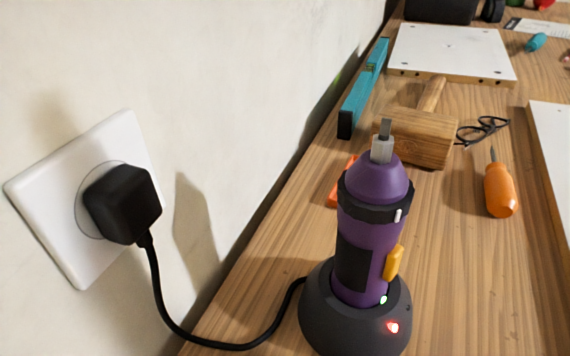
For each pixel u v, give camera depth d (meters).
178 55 0.261
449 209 0.451
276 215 0.448
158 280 0.262
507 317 0.336
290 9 0.433
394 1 1.305
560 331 0.325
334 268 0.293
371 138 0.522
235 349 0.312
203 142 0.317
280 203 0.465
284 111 0.490
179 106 0.275
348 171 0.234
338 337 0.288
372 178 0.216
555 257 0.390
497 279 0.369
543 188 0.479
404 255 0.395
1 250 0.172
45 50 0.171
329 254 0.398
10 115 0.162
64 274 0.209
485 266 0.382
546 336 0.321
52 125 0.182
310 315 0.306
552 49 0.890
